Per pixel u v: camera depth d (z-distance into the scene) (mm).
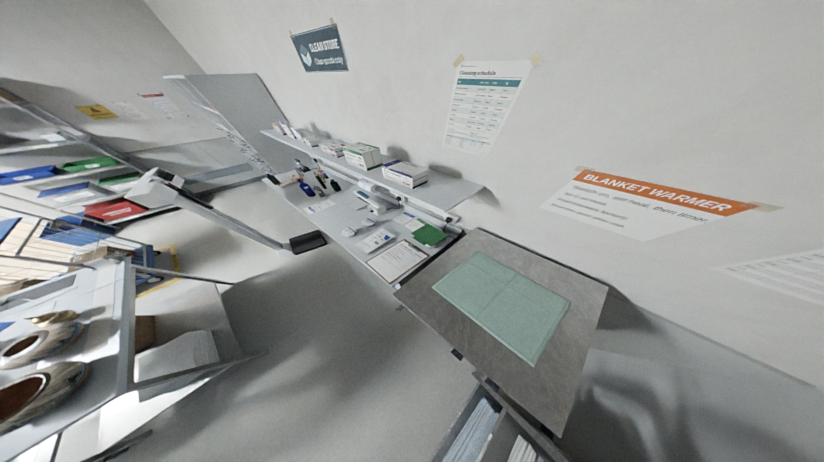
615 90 339
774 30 227
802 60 229
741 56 250
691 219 402
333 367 1204
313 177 1752
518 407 1047
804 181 288
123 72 1813
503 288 653
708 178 347
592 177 462
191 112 2274
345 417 1028
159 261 1923
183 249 2050
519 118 470
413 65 542
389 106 720
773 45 233
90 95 1786
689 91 293
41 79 1596
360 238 1097
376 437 970
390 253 997
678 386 722
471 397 977
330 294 1602
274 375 1178
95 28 1594
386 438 967
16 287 1262
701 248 431
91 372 645
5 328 764
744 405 578
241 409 1060
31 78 1568
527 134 486
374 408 1054
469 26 401
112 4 1571
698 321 569
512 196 666
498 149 567
